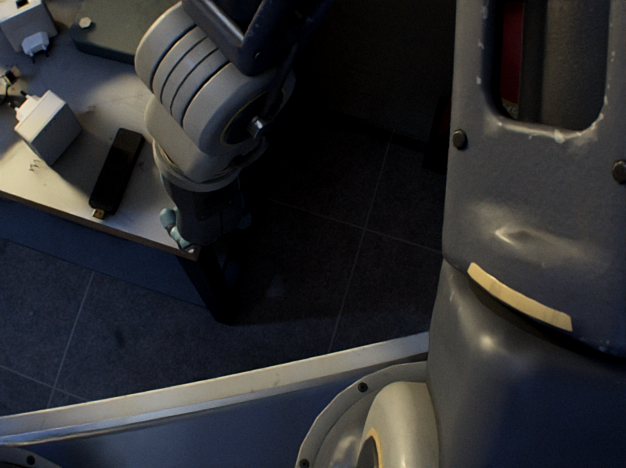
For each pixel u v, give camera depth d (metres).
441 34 1.226
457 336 0.195
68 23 0.802
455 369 0.196
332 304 1.601
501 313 0.186
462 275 0.211
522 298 0.173
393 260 1.640
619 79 0.147
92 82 0.781
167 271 1.422
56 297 1.555
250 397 0.436
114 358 1.529
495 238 0.180
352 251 1.639
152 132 0.426
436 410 0.215
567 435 0.174
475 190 0.189
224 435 0.391
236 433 0.392
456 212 0.197
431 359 0.231
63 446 0.381
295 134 1.709
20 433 0.417
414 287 1.626
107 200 0.731
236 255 1.445
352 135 1.719
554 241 0.169
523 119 0.190
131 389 1.513
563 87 0.172
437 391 0.216
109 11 0.776
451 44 1.247
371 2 1.196
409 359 0.450
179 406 0.431
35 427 0.419
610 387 0.166
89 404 0.427
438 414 0.211
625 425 0.171
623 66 0.146
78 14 0.773
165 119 0.413
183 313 1.569
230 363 1.547
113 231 0.756
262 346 1.563
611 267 0.156
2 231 1.416
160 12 0.780
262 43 0.322
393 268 1.635
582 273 0.161
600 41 0.162
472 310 0.190
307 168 1.687
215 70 0.349
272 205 1.655
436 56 1.302
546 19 0.173
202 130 0.358
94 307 1.556
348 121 1.677
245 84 0.347
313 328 1.583
